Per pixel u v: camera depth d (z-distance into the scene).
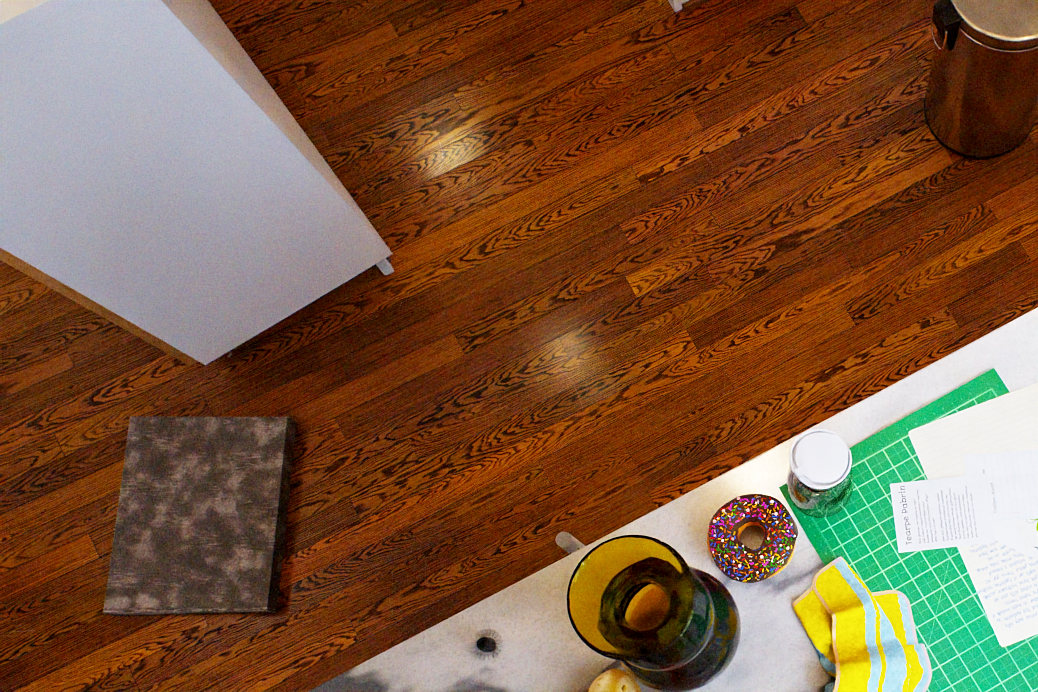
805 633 1.177
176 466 2.111
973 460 1.215
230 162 1.725
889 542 1.196
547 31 2.356
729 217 2.270
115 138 1.570
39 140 1.506
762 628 1.178
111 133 1.560
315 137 2.299
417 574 2.108
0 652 2.074
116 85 1.503
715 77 2.337
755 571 1.147
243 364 2.194
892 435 1.222
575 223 2.265
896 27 2.365
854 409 1.231
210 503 2.096
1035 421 1.226
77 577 2.104
